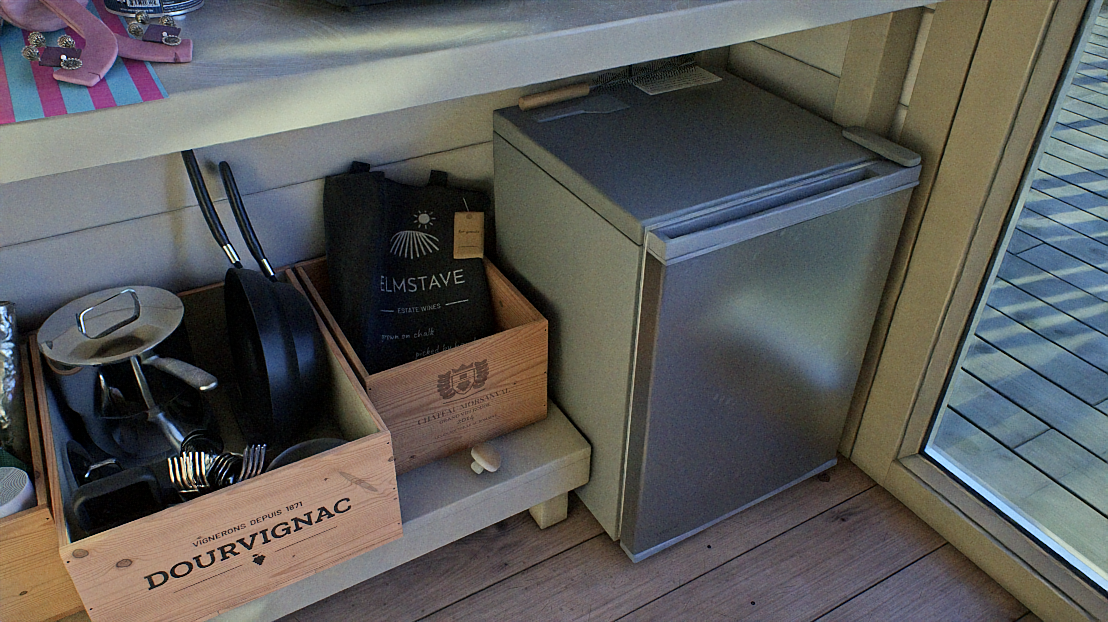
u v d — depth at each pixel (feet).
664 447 4.048
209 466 3.299
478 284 4.623
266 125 2.267
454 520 4.179
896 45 3.994
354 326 4.353
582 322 4.173
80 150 2.070
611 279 3.797
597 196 3.696
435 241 4.685
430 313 4.615
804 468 4.874
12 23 2.394
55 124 2.015
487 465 4.178
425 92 2.452
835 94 4.585
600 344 4.071
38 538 3.324
